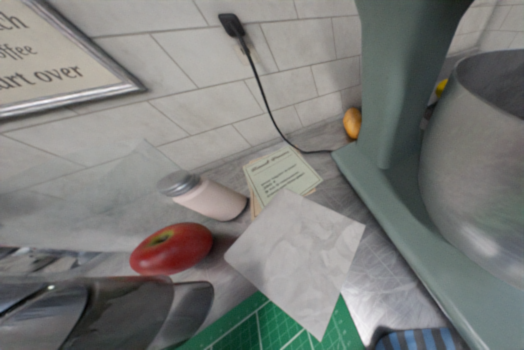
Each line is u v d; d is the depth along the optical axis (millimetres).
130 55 186
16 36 140
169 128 251
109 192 257
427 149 116
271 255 202
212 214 214
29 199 209
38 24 142
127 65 189
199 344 147
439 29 131
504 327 123
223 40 224
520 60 135
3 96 153
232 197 232
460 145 77
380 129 217
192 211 257
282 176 298
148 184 284
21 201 206
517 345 116
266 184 286
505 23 567
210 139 297
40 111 173
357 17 311
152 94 217
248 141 345
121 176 254
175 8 183
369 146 261
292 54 287
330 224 229
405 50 131
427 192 130
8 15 132
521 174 53
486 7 538
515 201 57
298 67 307
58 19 144
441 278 148
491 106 58
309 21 269
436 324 151
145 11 173
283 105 339
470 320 127
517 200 56
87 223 249
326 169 312
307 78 332
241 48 240
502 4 551
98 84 183
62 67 163
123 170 250
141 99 213
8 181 190
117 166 243
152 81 209
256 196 267
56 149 197
